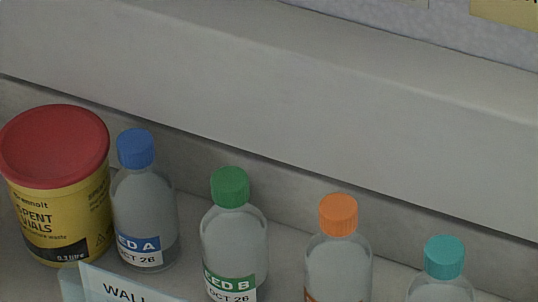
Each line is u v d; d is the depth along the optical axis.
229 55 0.876
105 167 0.959
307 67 0.852
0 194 1.052
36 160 0.944
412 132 0.851
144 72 0.923
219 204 0.904
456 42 0.848
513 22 0.813
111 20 0.902
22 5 0.931
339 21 0.869
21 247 1.015
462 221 0.939
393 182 0.890
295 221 1.011
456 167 0.855
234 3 0.884
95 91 0.960
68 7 0.912
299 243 1.009
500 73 0.832
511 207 0.858
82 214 0.961
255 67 0.873
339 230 0.880
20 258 1.008
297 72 0.859
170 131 1.007
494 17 0.817
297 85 0.867
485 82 0.827
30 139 0.958
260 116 0.903
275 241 1.011
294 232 1.016
